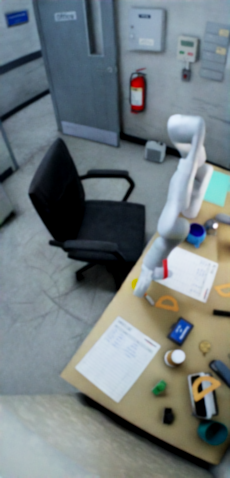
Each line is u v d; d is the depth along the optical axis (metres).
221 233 1.183
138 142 2.928
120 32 1.917
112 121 2.636
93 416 0.680
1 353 1.578
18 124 3.560
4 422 0.300
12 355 1.569
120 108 2.678
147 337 0.915
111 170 1.616
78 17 1.774
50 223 1.257
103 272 1.931
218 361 0.782
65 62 2.275
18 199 2.494
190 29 1.578
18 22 2.855
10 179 2.711
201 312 0.957
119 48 2.069
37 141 3.165
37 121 3.547
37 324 1.705
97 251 1.262
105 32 1.807
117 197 2.405
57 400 0.599
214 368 0.809
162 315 0.965
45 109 3.805
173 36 1.708
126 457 0.413
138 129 2.779
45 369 1.509
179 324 0.920
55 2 1.709
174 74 2.007
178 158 2.737
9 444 0.279
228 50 1.550
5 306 1.798
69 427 0.421
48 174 1.183
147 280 0.784
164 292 1.024
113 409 0.762
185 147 0.764
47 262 2.016
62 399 0.654
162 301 1.001
